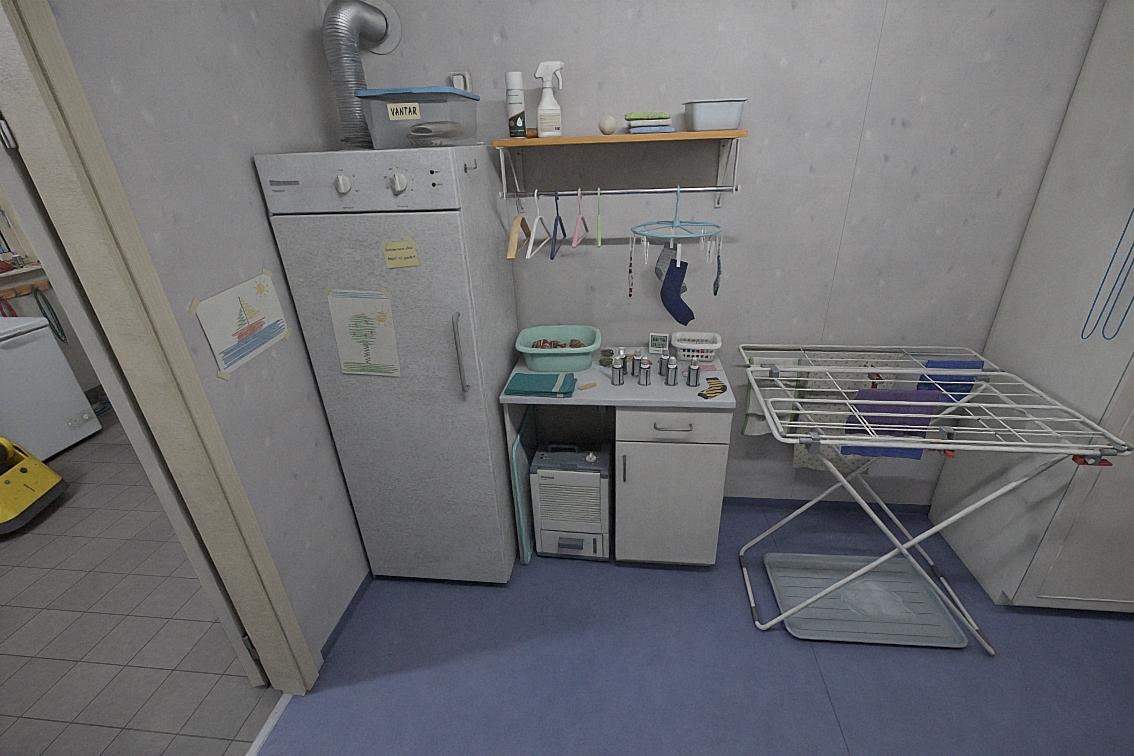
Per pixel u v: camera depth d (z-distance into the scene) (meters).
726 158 1.832
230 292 1.374
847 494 2.407
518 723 1.609
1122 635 1.806
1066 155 1.651
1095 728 1.534
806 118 1.749
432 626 1.945
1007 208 1.802
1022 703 1.608
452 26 1.747
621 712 1.628
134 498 2.744
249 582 1.483
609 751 1.526
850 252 1.926
